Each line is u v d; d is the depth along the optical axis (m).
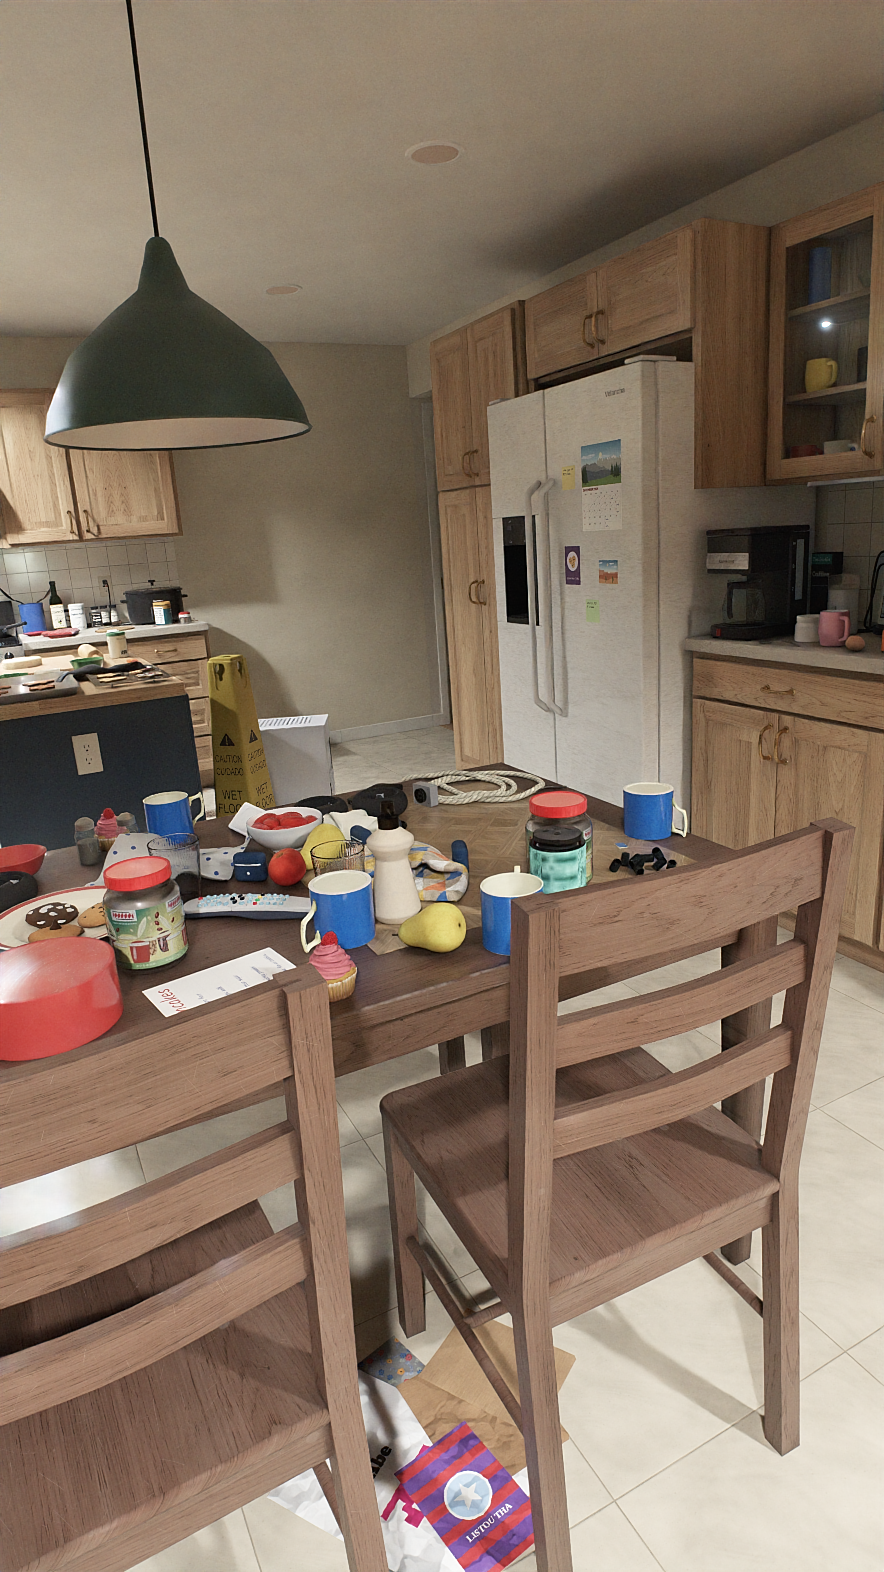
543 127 2.594
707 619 2.925
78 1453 0.844
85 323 4.435
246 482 5.275
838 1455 1.232
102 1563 0.789
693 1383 1.359
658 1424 1.299
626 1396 1.346
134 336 1.088
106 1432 0.864
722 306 2.651
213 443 1.414
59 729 2.532
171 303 1.131
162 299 1.135
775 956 1.002
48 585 4.901
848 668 2.323
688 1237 1.105
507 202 3.192
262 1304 1.008
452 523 4.115
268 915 1.319
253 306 4.369
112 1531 0.777
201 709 4.826
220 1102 0.694
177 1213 0.707
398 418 5.612
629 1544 1.141
